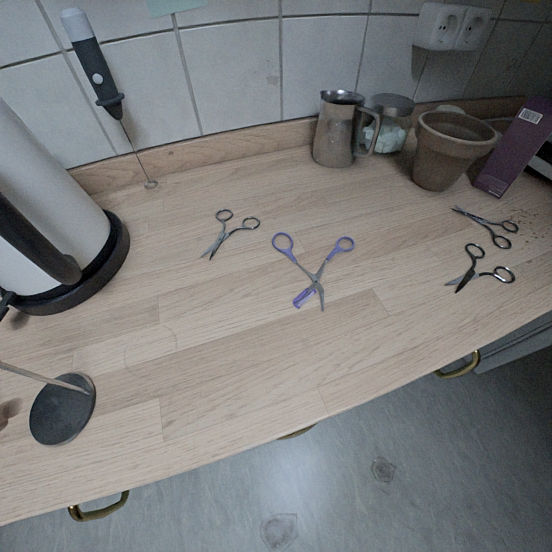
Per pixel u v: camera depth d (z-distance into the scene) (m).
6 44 0.236
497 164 0.354
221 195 0.396
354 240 0.331
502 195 0.373
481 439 0.903
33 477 0.179
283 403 0.217
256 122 0.426
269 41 0.334
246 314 0.270
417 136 0.343
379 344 0.247
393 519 0.775
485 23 0.356
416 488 0.825
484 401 0.985
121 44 0.280
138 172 0.415
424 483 0.833
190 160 0.432
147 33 0.283
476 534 0.729
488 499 0.786
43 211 0.218
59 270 0.199
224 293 0.287
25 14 0.224
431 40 0.359
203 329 0.261
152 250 0.329
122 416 0.211
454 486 0.819
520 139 0.314
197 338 0.255
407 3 0.340
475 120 0.342
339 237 0.334
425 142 0.331
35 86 0.277
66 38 0.254
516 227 0.338
